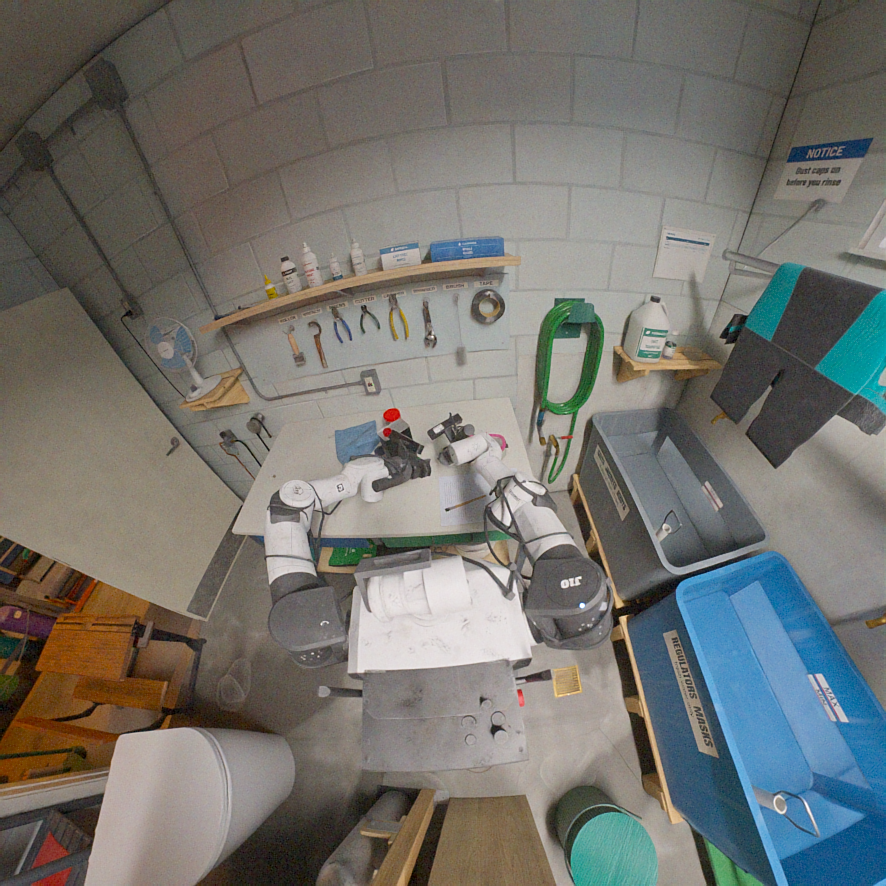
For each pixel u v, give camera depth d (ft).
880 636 1.093
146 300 2.785
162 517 4.008
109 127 1.289
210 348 3.538
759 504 2.727
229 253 2.613
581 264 2.952
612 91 1.525
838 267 1.368
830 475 1.745
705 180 1.961
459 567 0.935
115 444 3.157
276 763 2.453
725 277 2.758
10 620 2.839
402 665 0.965
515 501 1.874
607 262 2.895
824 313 1.187
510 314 3.497
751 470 2.880
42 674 3.070
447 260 2.569
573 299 3.286
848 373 1.095
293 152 1.945
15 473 1.758
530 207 2.504
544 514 1.678
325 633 1.074
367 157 2.088
